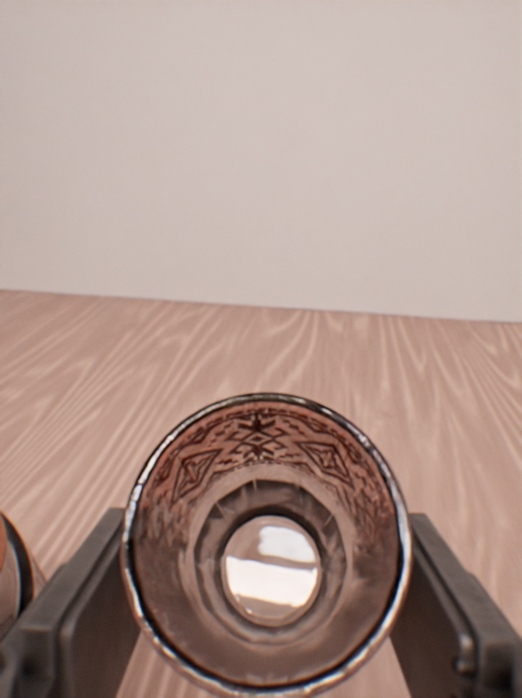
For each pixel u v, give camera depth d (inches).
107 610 3.22
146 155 19.72
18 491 11.12
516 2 15.24
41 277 23.55
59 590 2.87
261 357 17.37
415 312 20.88
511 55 15.91
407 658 3.53
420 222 19.02
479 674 2.52
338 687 7.28
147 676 7.42
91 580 3.05
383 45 16.43
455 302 20.33
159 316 20.99
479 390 15.24
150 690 7.24
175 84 18.22
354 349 17.97
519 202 18.02
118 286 23.00
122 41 17.84
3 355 17.53
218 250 21.16
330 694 7.19
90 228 21.79
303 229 20.02
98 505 10.71
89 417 13.88
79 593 2.91
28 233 22.50
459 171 17.88
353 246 19.98
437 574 3.14
